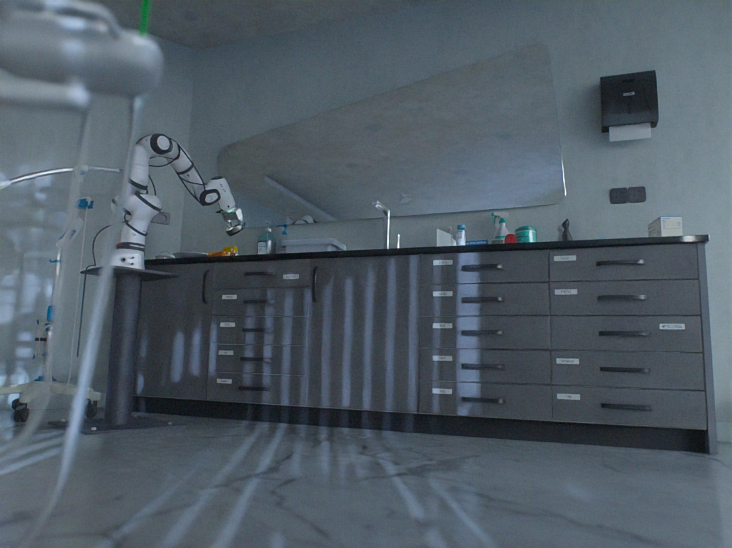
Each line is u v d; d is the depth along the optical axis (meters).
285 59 3.713
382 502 1.330
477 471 1.732
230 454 1.913
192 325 3.051
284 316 3.172
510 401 2.422
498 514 1.249
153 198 2.658
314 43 3.653
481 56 3.238
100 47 0.782
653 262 2.309
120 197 0.906
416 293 2.641
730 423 2.538
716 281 2.654
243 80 3.808
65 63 0.789
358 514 1.222
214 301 3.025
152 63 0.833
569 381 2.352
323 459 1.869
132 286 2.605
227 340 2.960
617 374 2.292
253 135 3.709
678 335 2.237
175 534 1.050
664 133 2.833
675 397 2.207
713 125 2.759
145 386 3.098
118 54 0.793
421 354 2.588
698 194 2.737
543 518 1.224
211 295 3.037
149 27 3.725
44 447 1.931
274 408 2.872
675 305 2.257
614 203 2.858
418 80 3.354
